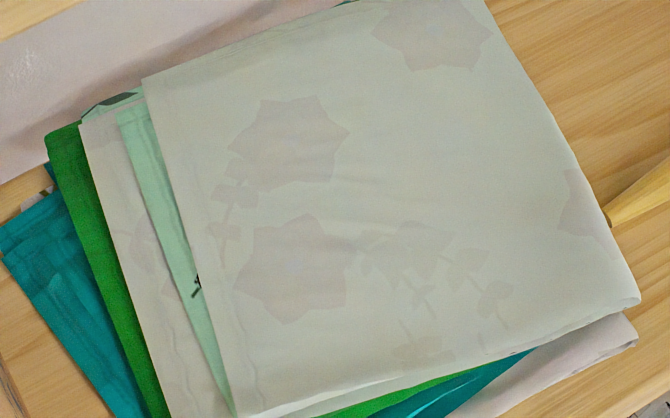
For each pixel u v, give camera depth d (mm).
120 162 495
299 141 494
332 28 522
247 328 459
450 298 464
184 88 511
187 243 476
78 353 469
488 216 478
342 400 444
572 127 517
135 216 483
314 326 459
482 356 450
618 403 464
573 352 460
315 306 463
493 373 459
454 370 450
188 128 499
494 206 480
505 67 515
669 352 473
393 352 451
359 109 501
